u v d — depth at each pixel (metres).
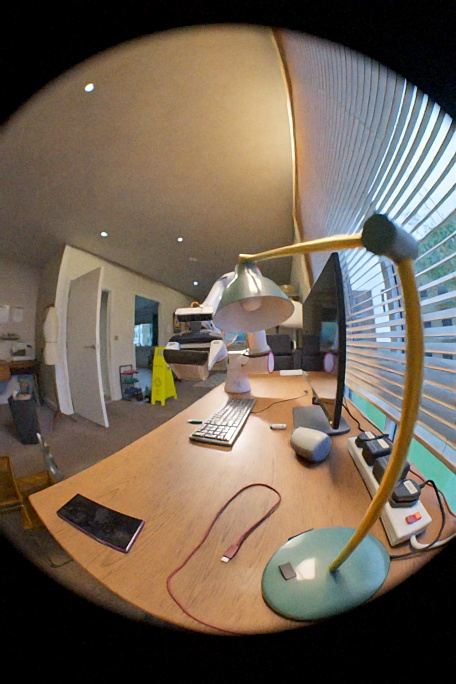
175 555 0.098
